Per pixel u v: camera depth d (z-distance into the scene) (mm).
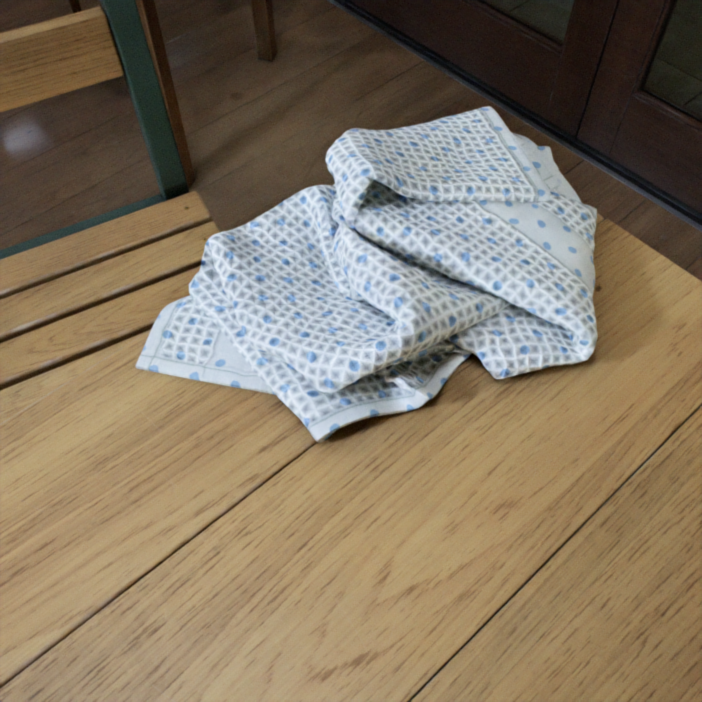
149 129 914
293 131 1747
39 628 382
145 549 407
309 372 434
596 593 394
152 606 389
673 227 1572
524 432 449
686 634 382
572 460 438
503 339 460
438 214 499
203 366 472
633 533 413
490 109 587
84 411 456
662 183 1605
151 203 1003
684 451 442
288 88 1841
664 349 485
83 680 368
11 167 1672
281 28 1990
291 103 1807
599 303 506
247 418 454
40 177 1654
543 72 1677
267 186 1640
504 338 460
